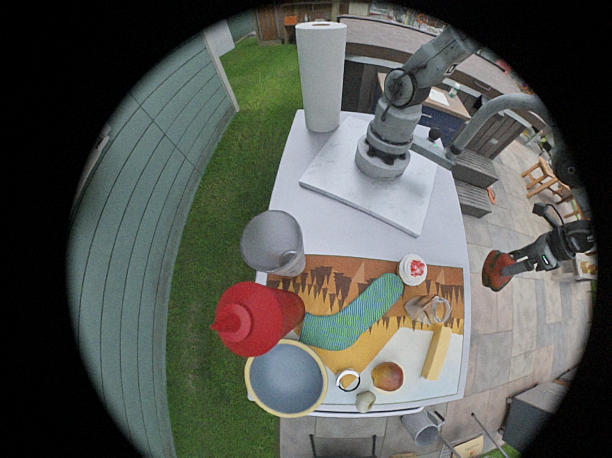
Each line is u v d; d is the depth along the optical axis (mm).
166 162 947
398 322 336
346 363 317
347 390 302
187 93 865
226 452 902
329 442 989
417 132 460
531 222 1473
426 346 326
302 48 211
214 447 907
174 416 942
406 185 386
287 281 348
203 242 1289
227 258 1253
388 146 295
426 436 815
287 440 981
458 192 1248
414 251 369
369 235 374
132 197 728
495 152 1141
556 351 1118
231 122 1613
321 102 340
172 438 870
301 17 1842
